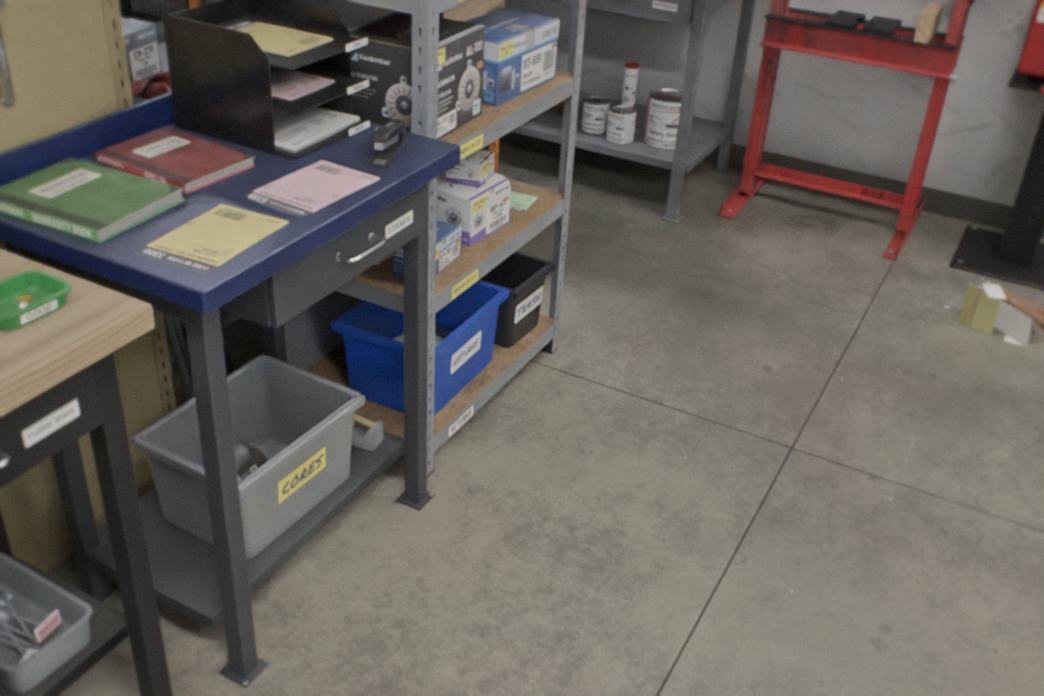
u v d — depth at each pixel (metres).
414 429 2.441
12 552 2.153
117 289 1.737
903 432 2.907
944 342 3.338
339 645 2.168
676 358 3.182
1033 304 3.513
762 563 2.435
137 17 5.852
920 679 2.163
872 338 3.338
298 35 2.091
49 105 1.921
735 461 2.760
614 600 2.313
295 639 2.176
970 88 3.941
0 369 1.368
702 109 4.489
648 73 4.537
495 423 2.855
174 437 2.244
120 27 2.012
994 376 3.178
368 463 2.473
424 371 2.378
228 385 2.350
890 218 4.143
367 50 2.234
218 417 1.764
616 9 3.751
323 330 2.875
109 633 1.856
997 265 3.801
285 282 1.793
